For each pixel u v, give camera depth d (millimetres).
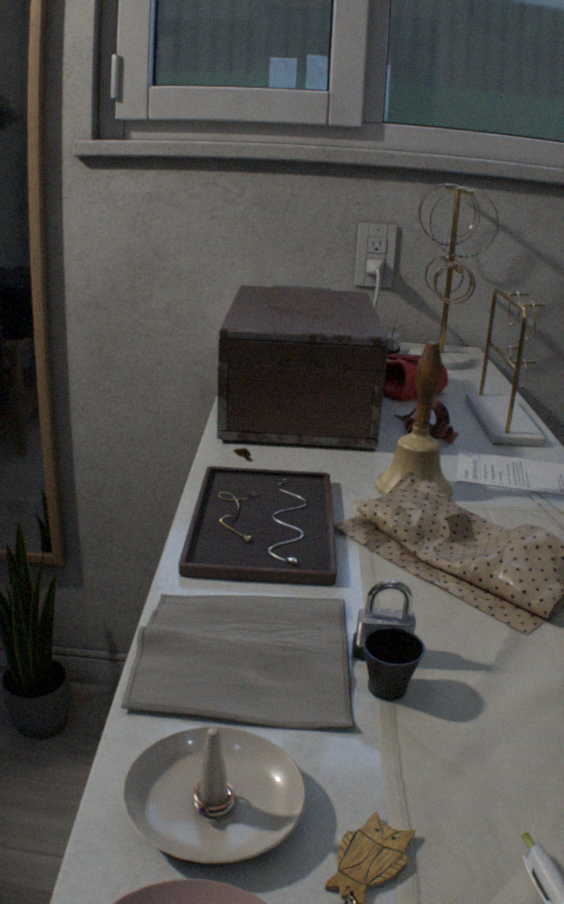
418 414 736
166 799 373
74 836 347
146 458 1478
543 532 593
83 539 1557
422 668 495
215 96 1234
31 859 1199
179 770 394
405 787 392
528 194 1255
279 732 434
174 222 1300
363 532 671
